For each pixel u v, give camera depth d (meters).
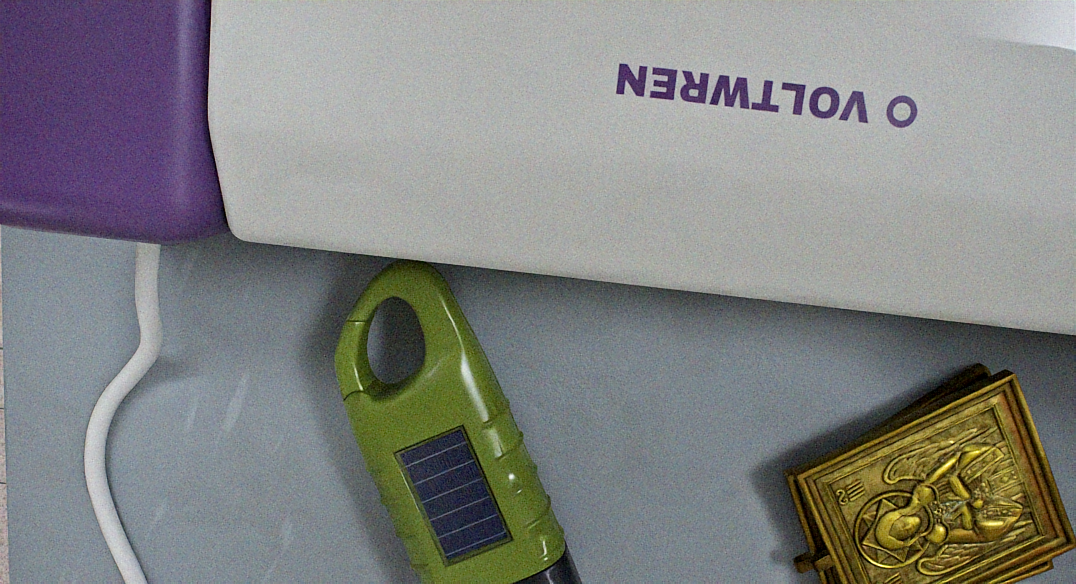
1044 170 0.181
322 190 0.195
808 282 0.201
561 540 0.270
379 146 0.187
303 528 0.298
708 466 0.289
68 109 0.186
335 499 0.295
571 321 0.281
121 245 0.281
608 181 0.187
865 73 0.179
